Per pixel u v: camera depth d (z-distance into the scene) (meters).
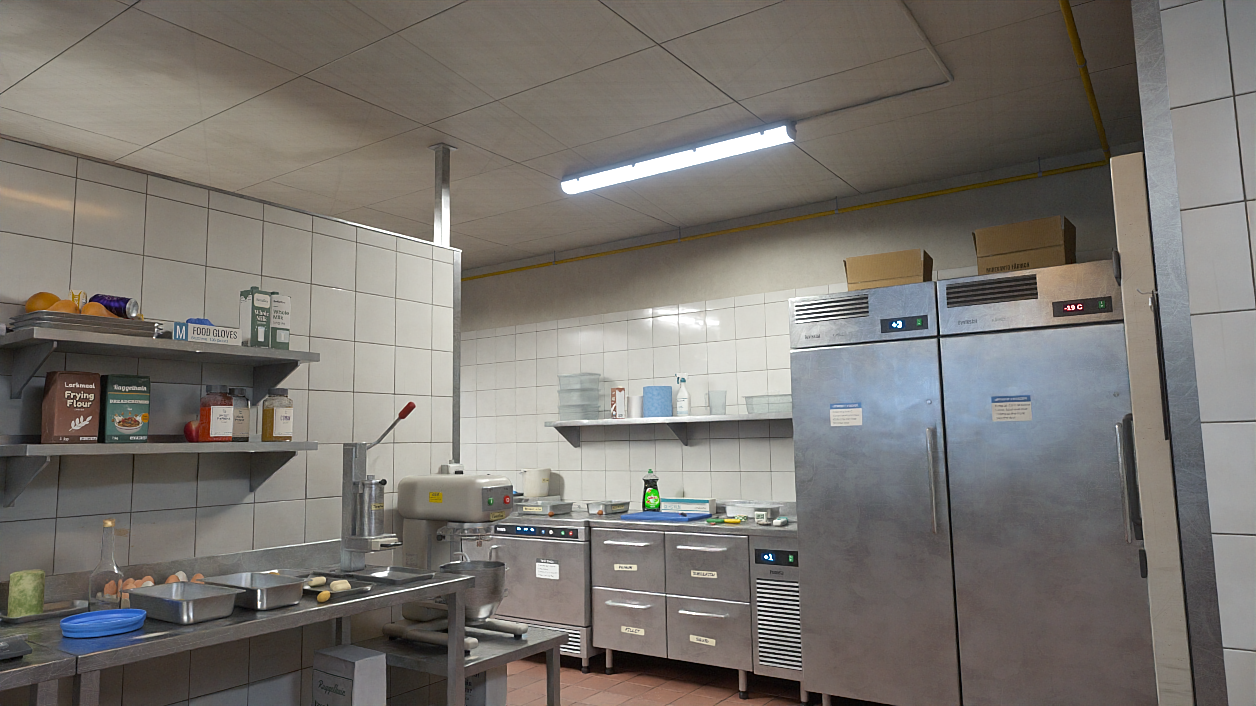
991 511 3.389
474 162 4.013
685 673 4.603
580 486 5.625
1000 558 3.355
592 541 4.662
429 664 2.821
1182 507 1.514
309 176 4.177
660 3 2.592
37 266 2.355
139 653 1.850
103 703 2.405
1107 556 3.141
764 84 3.195
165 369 2.629
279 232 3.005
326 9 2.590
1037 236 3.643
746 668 4.058
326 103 3.295
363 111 3.380
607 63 2.995
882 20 2.722
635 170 3.976
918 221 4.450
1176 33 1.582
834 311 3.859
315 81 3.099
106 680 2.417
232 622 2.060
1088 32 2.831
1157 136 1.585
